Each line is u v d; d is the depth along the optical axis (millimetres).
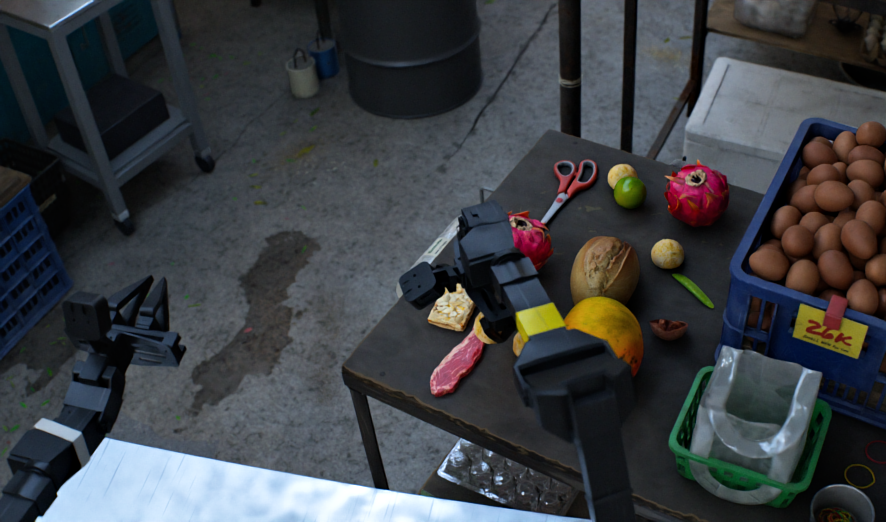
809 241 1200
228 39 3681
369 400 2342
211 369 2449
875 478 1179
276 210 2890
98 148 2632
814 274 1180
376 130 3147
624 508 920
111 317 1118
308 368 2429
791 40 2839
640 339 1284
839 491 1134
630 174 1607
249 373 2430
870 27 2786
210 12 3865
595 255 1406
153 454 1363
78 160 2797
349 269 2680
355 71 3155
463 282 1240
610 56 3375
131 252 2806
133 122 2795
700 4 2786
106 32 2904
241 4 3889
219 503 1295
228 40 3675
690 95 2936
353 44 3069
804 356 1235
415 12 2911
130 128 2794
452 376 1354
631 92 2305
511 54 3426
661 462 1233
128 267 2759
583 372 935
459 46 3067
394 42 2981
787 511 1160
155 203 2966
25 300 2554
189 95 2852
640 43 3427
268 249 2766
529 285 1070
